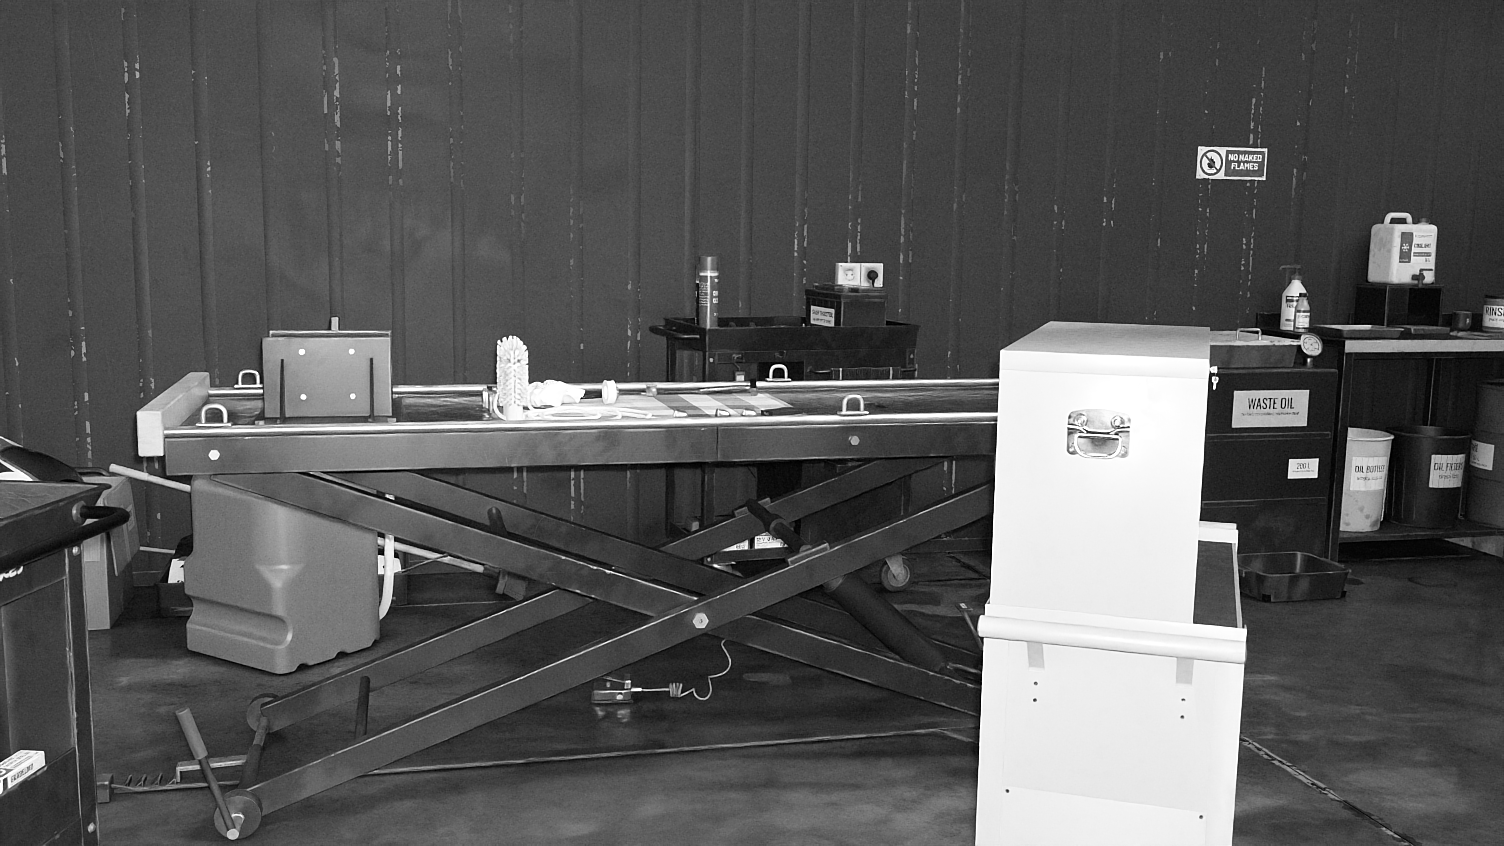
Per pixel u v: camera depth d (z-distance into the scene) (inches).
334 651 157.16
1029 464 72.77
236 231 183.44
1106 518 71.95
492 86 188.37
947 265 207.39
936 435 120.68
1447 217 226.36
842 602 133.82
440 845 111.58
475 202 190.07
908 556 189.46
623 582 119.97
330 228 186.04
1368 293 220.59
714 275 183.68
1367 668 160.42
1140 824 73.26
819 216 201.69
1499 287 230.65
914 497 211.58
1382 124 221.08
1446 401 231.47
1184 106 212.63
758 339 176.21
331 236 186.21
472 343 192.73
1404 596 192.22
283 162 183.56
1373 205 222.83
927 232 205.90
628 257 196.05
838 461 182.34
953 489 212.86
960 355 209.97
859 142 201.36
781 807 119.85
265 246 184.51
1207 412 194.84
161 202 180.79
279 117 182.64
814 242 202.08
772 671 155.92
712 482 177.09
